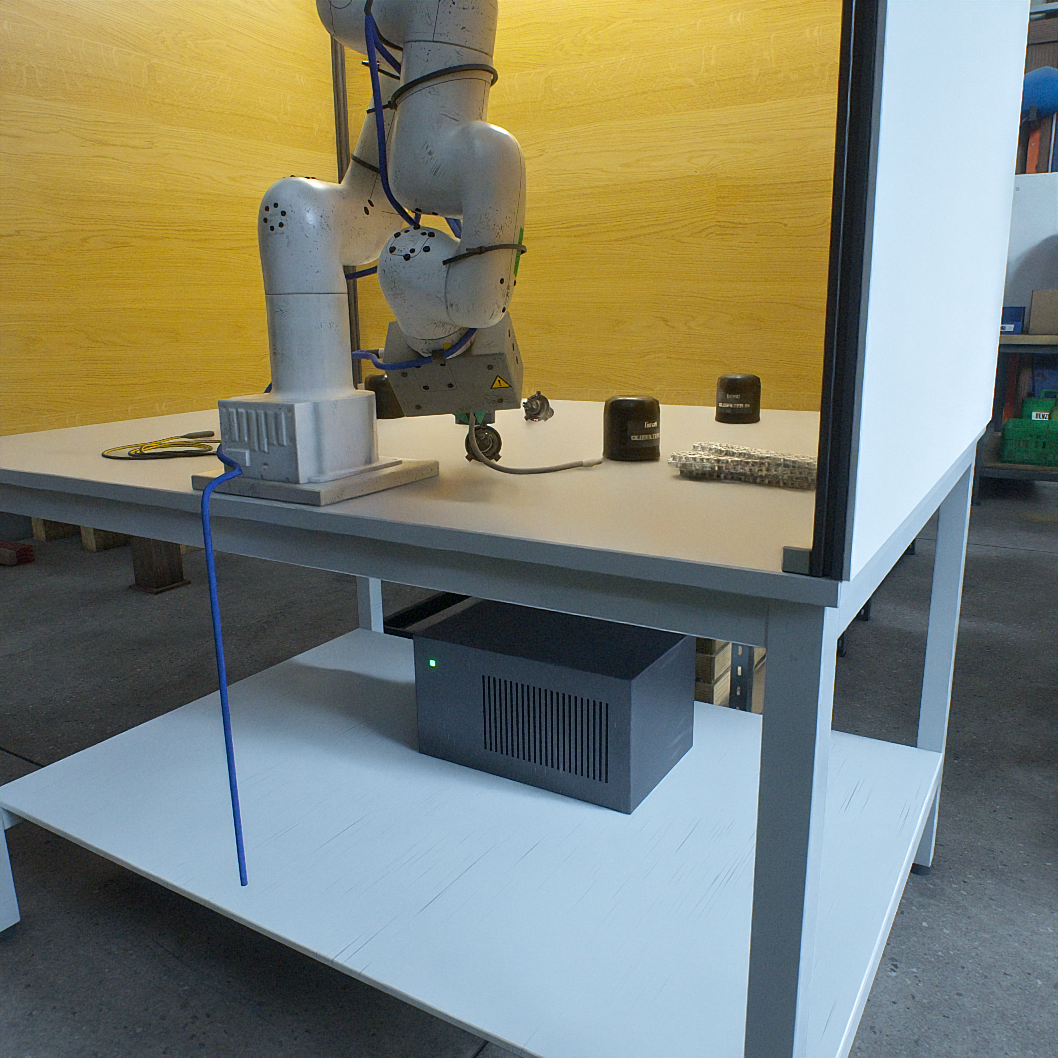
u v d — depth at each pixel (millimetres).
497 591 737
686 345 1596
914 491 770
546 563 694
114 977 1316
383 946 1038
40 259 1375
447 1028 1217
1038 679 2315
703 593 643
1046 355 5800
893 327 607
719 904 1103
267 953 1365
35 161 1351
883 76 507
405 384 929
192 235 1603
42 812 1326
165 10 1505
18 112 1320
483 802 1342
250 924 1086
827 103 1396
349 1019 1234
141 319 1535
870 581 726
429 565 768
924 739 1475
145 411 1562
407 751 1501
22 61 1316
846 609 655
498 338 895
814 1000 945
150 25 1485
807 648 611
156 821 1301
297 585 3217
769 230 1482
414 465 941
